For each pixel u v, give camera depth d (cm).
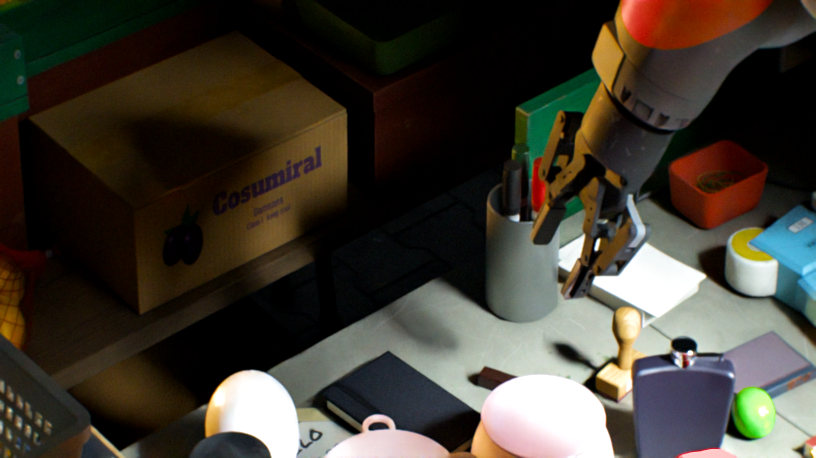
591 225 205.8
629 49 196.4
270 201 263.0
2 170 258.3
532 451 199.9
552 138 210.7
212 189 256.5
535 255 224.3
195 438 213.6
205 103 266.7
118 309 257.0
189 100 267.2
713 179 246.4
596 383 218.4
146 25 274.2
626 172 202.3
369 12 280.4
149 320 255.4
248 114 264.9
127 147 259.3
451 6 274.6
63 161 260.1
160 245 254.3
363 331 226.6
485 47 276.2
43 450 155.9
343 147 267.7
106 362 252.3
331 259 406.8
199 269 259.4
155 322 255.3
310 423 215.3
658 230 240.4
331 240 269.6
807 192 246.0
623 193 203.5
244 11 282.6
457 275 234.0
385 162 272.8
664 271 231.2
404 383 217.6
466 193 423.3
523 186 225.8
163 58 279.1
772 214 242.8
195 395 297.5
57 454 156.6
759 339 223.2
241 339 306.9
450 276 233.9
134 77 271.2
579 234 239.8
